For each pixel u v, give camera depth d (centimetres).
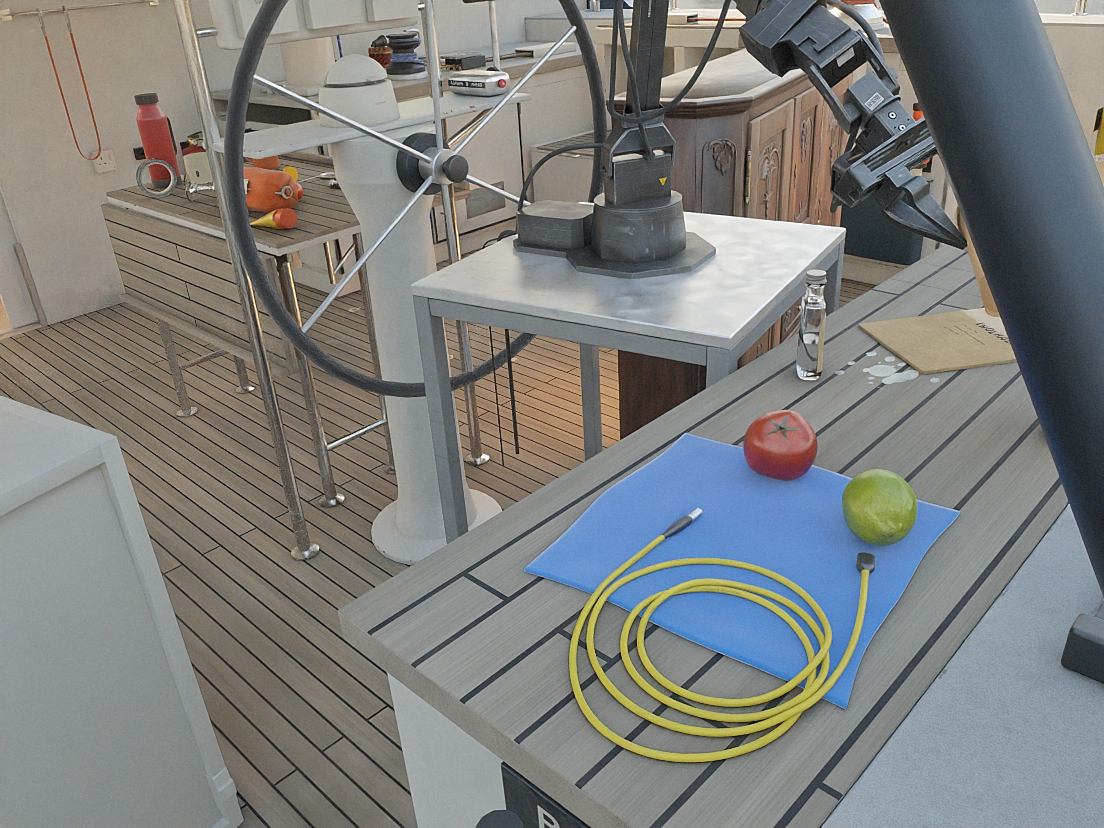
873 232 341.1
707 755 53.6
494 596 68.9
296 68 375.2
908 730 54.9
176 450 275.5
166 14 381.7
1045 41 37.8
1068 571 67.2
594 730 56.5
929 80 39.3
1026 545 70.3
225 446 275.9
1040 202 37.9
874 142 82.8
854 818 49.6
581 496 80.6
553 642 63.9
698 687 59.2
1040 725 54.5
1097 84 337.9
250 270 149.7
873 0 346.6
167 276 248.2
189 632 199.1
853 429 88.4
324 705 177.1
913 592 66.3
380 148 175.7
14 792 117.3
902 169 78.2
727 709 57.4
